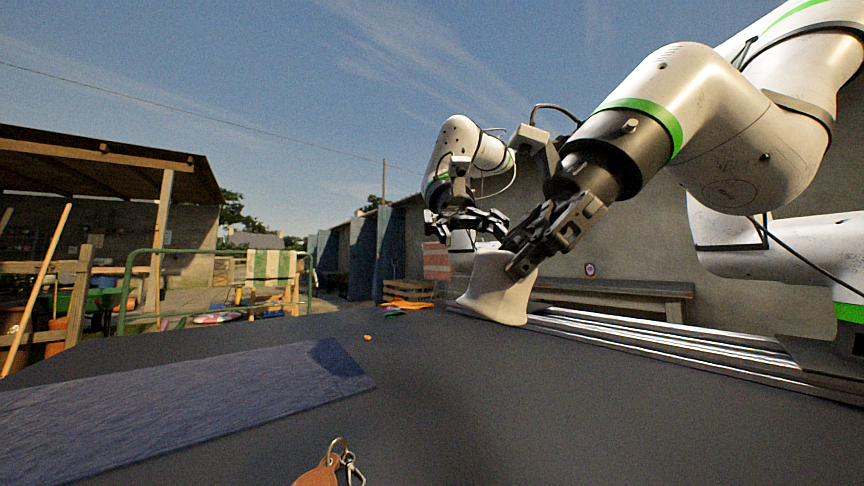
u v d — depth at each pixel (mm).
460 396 357
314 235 8956
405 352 538
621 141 219
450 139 518
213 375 404
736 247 452
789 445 236
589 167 232
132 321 3278
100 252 6314
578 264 2158
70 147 3776
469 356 512
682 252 1608
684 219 1611
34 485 193
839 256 338
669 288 1248
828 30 274
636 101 227
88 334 2660
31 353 2077
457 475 219
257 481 210
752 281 1350
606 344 536
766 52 315
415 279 4246
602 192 228
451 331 700
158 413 297
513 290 227
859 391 294
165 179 4208
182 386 364
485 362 479
